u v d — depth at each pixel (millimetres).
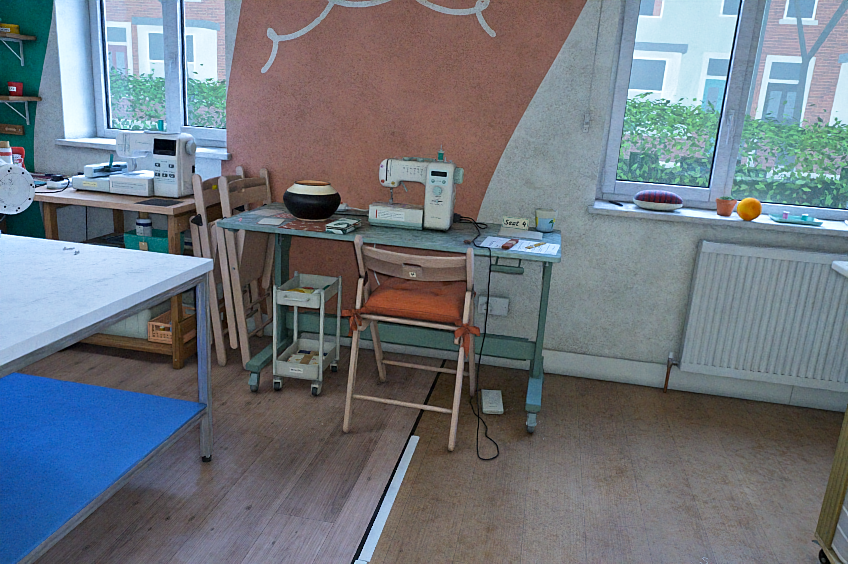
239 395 2879
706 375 3190
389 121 3196
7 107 3567
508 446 2601
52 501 1716
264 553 1916
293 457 2423
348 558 1918
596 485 2373
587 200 3110
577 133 3045
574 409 2957
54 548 1880
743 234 3016
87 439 2018
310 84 3225
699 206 3264
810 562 2034
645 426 2842
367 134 3231
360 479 2313
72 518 1676
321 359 2883
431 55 3083
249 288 3516
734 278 2975
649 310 3181
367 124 3219
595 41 2936
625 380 3272
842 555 1864
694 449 2674
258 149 3356
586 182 3091
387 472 2367
